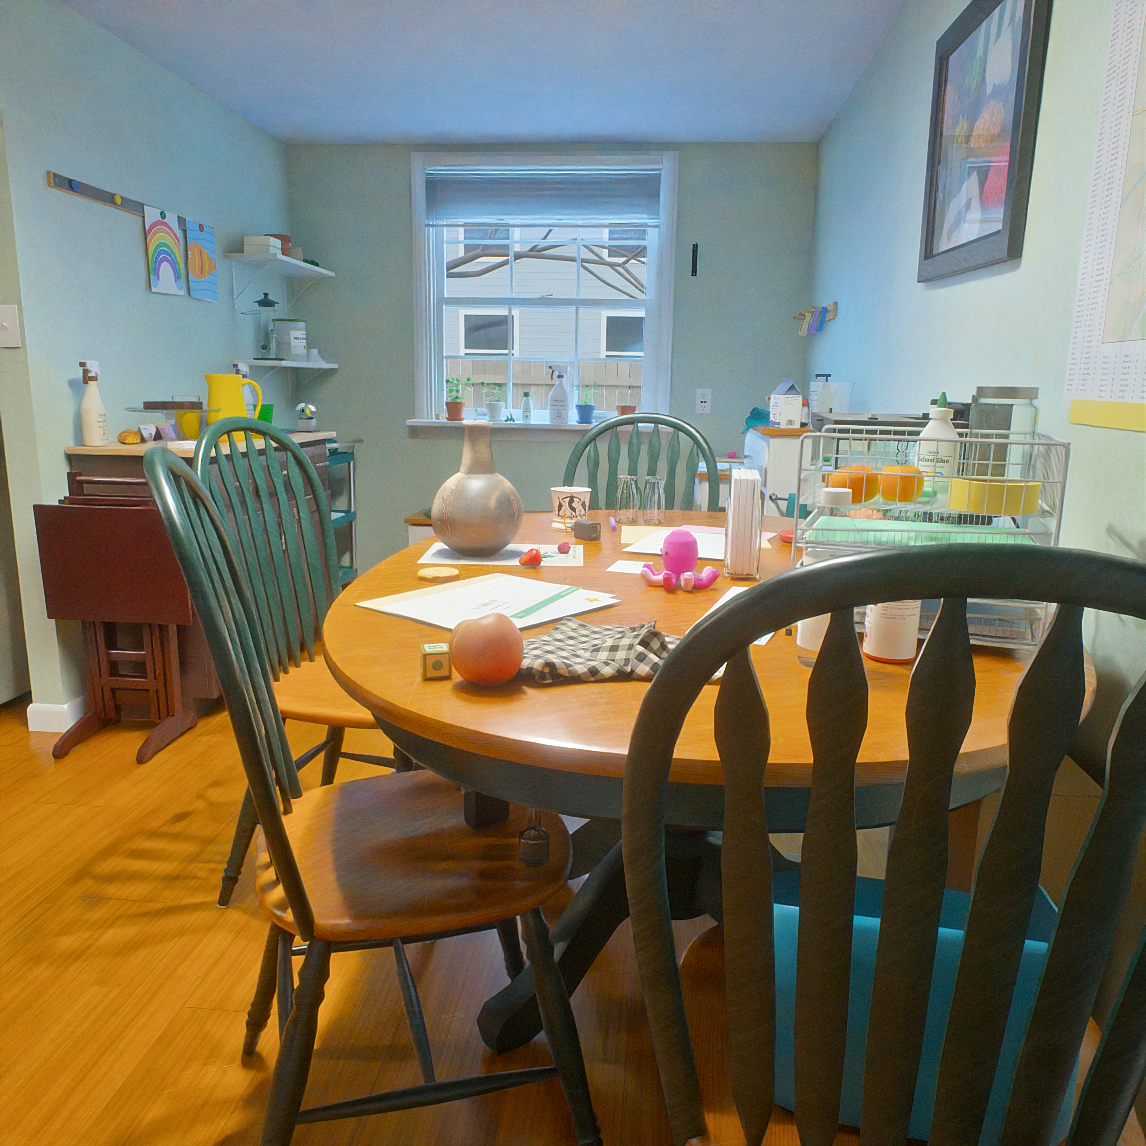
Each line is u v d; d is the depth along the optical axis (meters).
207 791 2.410
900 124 2.561
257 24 2.793
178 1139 1.311
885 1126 0.687
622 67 3.112
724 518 2.242
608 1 2.576
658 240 4.157
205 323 3.545
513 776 0.919
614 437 2.666
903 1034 0.654
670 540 1.452
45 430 2.652
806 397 4.082
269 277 4.096
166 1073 1.435
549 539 1.897
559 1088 1.419
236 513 1.822
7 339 2.557
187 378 3.428
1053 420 1.479
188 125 3.367
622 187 4.072
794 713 0.915
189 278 3.389
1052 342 1.494
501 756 0.853
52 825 2.213
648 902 0.684
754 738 0.600
